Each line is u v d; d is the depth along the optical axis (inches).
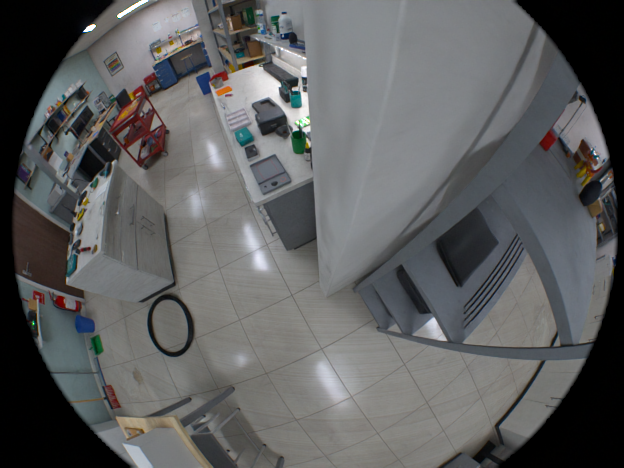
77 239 26.93
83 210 30.27
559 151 9.99
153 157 85.10
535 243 6.12
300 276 57.16
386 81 3.17
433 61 2.86
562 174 8.20
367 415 38.18
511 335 42.10
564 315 3.99
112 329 46.15
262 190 32.02
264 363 46.36
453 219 11.98
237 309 53.10
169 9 70.41
